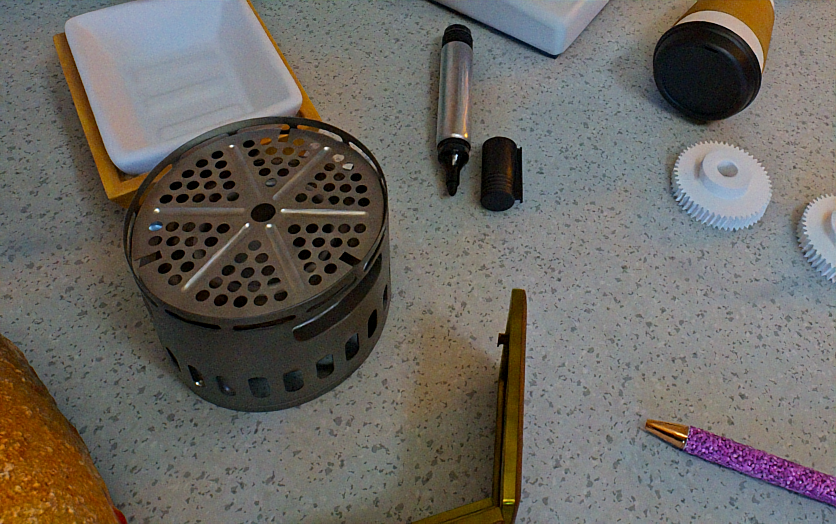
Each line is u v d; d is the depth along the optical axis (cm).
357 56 48.5
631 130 47.0
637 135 46.8
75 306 34.3
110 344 33.3
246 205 31.1
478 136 45.0
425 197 41.2
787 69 53.4
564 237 40.6
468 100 44.7
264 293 28.5
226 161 32.6
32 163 39.5
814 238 41.5
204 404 32.0
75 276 35.3
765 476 32.3
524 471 31.8
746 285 39.9
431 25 51.7
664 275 39.7
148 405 31.7
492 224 40.6
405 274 37.7
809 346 37.8
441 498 30.6
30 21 46.9
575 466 32.2
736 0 48.7
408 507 30.2
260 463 30.6
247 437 31.3
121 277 35.6
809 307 39.4
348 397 33.0
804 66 53.9
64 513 22.9
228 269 34.8
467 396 33.7
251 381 32.9
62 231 36.9
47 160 39.7
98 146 36.5
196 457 30.5
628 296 38.5
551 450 32.5
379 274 32.0
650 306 38.2
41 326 33.4
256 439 31.3
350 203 33.6
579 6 50.1
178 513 29.0
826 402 35.8
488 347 35.5
